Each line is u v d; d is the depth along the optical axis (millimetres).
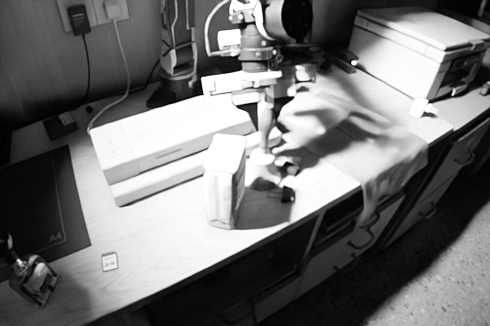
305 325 1025
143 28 733
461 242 1284
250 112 465
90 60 708
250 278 799
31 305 358
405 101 807
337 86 850
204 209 503
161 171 521
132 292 389
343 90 833
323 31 1082
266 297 793
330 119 717
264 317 943
